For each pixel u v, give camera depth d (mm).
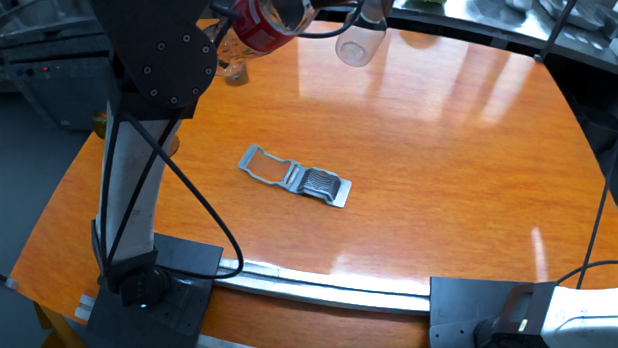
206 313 438
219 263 447
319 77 774
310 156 619
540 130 676
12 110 2029
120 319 382
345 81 764
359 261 491
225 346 375
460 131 664
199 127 671
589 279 444
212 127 670
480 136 657
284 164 607
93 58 1109
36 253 479
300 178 582
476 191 568
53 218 528
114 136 186
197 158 618
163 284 403
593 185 573
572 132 677
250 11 182
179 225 528
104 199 206
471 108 714
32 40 1023
